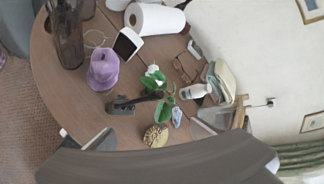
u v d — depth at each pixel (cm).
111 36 32.3
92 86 25.3
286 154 49.7
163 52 45.1
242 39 48.1
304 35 18.2
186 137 43.8
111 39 32.2
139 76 36.3
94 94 26.7
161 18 32.2
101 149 6.5
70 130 20.8
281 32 29.3
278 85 46.6
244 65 57.0
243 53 52.9
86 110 24.6
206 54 69.3
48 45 18.9
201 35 62.2
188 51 56.6
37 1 20.7
